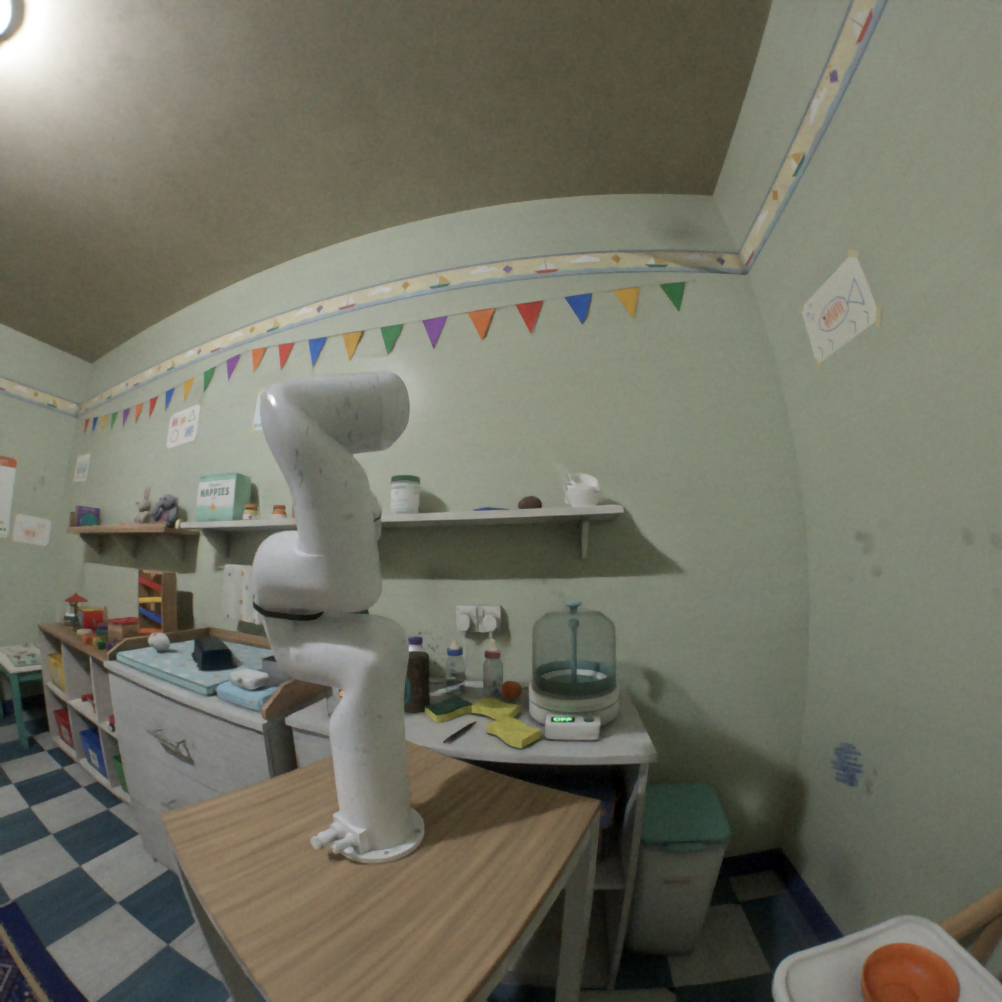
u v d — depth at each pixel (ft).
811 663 3.002
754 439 3.518
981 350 1.070
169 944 1.526
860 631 2.328
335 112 2.870
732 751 3.096
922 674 1.572
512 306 4.283
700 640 3.368
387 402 1.294
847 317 2.232
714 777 3.085
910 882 1.013
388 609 4.047
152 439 5.430
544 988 1.787
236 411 4.972
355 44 2.087
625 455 3.781
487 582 3.878
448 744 2.264
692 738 3.218
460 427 4.178
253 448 4.779
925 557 1.677
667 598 3.500
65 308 4.614
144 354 5.995
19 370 4.779
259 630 4.362
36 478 5.488
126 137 2.219
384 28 1.964
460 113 3.093
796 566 3.249
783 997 0.440
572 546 3.762
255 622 4.071
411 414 4.324
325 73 2.352
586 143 3.477
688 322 3.831
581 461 3.864
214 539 4.356
